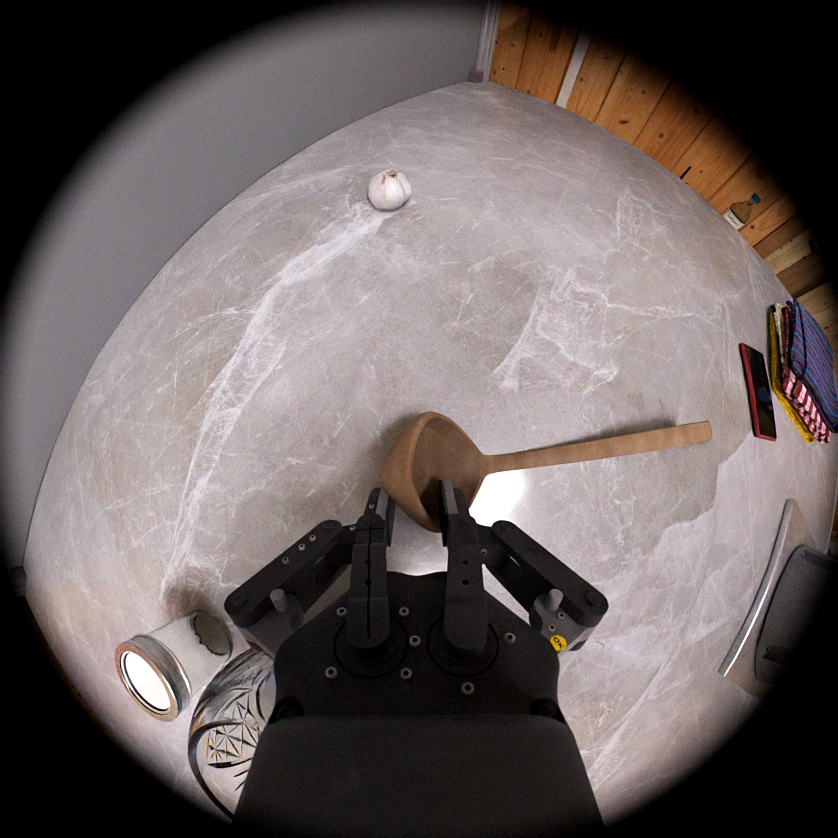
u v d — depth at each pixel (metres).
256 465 0.208
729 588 0.185
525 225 0.255
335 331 0.229
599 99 0.445
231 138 0.198
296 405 0.217
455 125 0.301
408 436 0.135
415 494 0.123
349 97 0.257
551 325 0.232
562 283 0.241
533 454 0.206
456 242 0.248
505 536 0.104
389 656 0.056
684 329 0.238
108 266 0.181
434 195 0.262
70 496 0.195
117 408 0.216
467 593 0.072
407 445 0.130
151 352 0.227
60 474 0.199
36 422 0.169
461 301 0.235
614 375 0.225
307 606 0.089
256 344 0.227
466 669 0.053
